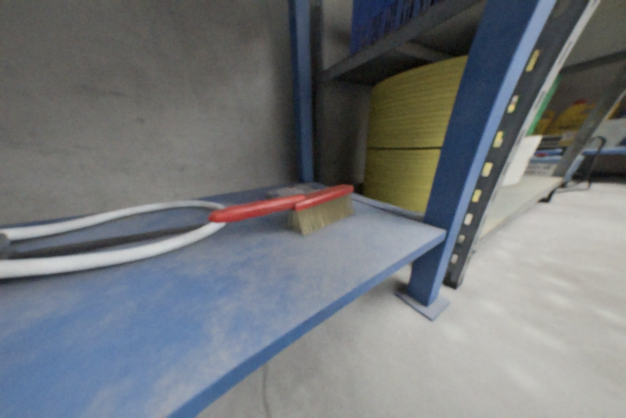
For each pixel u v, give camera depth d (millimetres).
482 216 352
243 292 194
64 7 385
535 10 207
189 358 139
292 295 188
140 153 483
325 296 185
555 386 279
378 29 534
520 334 338
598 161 1400
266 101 611
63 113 411
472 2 315
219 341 148
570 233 652
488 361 299
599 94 1357
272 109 629
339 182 915
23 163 407
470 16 394
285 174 731
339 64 553
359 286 199
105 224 374
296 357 302
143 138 478
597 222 722
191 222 370
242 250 269
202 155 556
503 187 774
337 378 276
